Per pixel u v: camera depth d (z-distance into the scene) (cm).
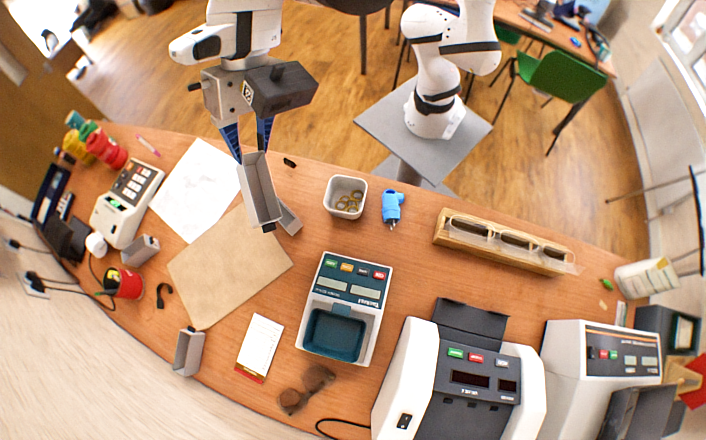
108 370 33.3
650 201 140.1
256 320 54.5
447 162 78.1
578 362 35.8
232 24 20.0
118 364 37.9
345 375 51.3
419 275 57.7
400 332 52.7
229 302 55.8
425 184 148.6
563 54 83.7
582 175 152.2
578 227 140.3
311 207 63.0
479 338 51.1
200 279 57.4
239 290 56.6
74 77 233.7
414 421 32.5
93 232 62.1
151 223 62.5
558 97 115.4
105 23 300.9
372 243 60.1
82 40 264.0
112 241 54.0
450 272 57.7
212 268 58.2
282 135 162.4
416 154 79.0
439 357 39.9
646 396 27.3
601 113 173.4
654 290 41.5
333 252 59.6
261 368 51.1
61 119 111.8
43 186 66.2
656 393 25.4
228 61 24.6
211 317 54.6
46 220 60.4
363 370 51.6
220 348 52.8
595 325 39.5
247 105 28.8
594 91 94.3
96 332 43.0
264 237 60.4
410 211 62.3
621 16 152.7
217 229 61.2
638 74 148.5
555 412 35.0
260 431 42.9
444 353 40.5
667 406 21.2
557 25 103.3
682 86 91.1
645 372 31.4
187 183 65.9
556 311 53.7
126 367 39.0
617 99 182.6
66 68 186.4
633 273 47.7
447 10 89.5
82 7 227.4
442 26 46.8
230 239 60.4
